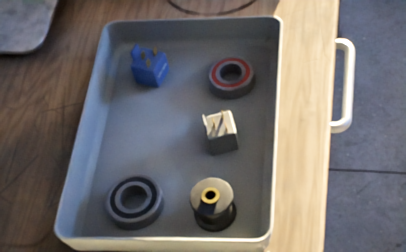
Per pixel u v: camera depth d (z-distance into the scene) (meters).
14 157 0.739
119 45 0.801
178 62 0.780
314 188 0.670
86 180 0.702
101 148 0.726
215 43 0.786
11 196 0.712
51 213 0.694
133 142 0.725
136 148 0.720
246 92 0.738
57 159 0.730
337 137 1.741
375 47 1.889
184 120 0.732
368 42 1.902
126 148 0.722
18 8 0.837
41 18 0.822
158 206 0.662
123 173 0.704
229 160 0.696
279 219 0.656
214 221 0.642
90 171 0.709
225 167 0.692
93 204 0.688
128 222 0.655
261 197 0.668
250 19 0.763
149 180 0.678
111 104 0.758
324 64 0.755
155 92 0.759
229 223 0.649
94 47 0.815
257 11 0.814
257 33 0.774
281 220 0.656
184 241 0.618
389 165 1.677
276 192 0.673
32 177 0.722
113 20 0.837
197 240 0.616
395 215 1.601
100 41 0.770
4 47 0.803
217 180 0.647
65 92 0.782
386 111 1.766
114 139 0.730
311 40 0.777
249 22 0.765
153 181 0.676
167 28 0.783
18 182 0.720
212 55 0.779
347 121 0.789
